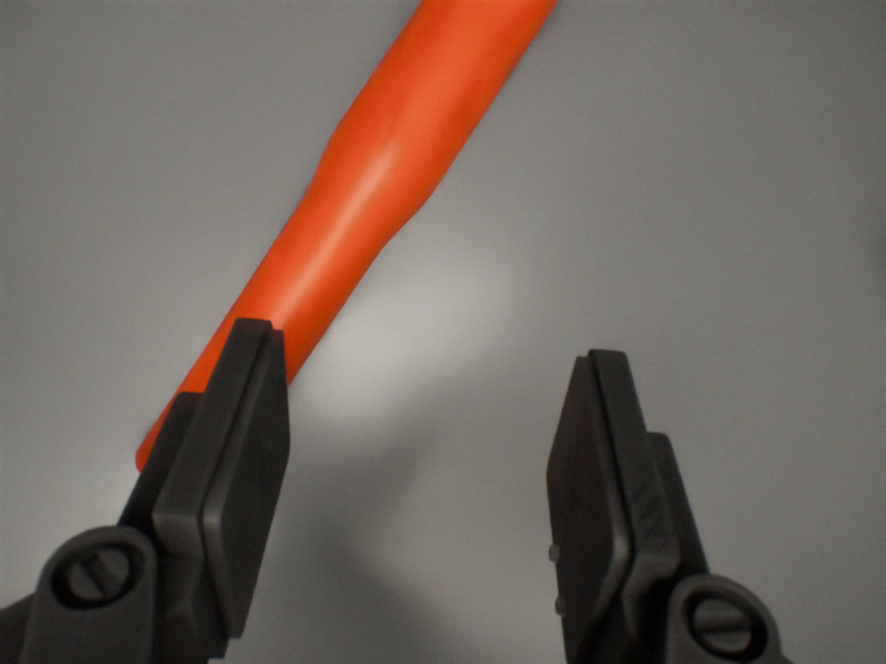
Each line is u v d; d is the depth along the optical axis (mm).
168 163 262
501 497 278
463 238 277
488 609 277
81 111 258
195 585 83
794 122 297
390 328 273
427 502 274
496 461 278
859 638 298
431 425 275
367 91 238
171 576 84
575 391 113
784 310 296
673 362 289
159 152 262
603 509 91
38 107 256
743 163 294
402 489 273
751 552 292
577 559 102
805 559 296
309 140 269
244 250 266
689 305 290
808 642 295
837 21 301
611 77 286
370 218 234
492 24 238
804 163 298
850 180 301
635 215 287
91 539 81
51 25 257
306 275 229
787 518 295
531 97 282
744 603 82
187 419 104
